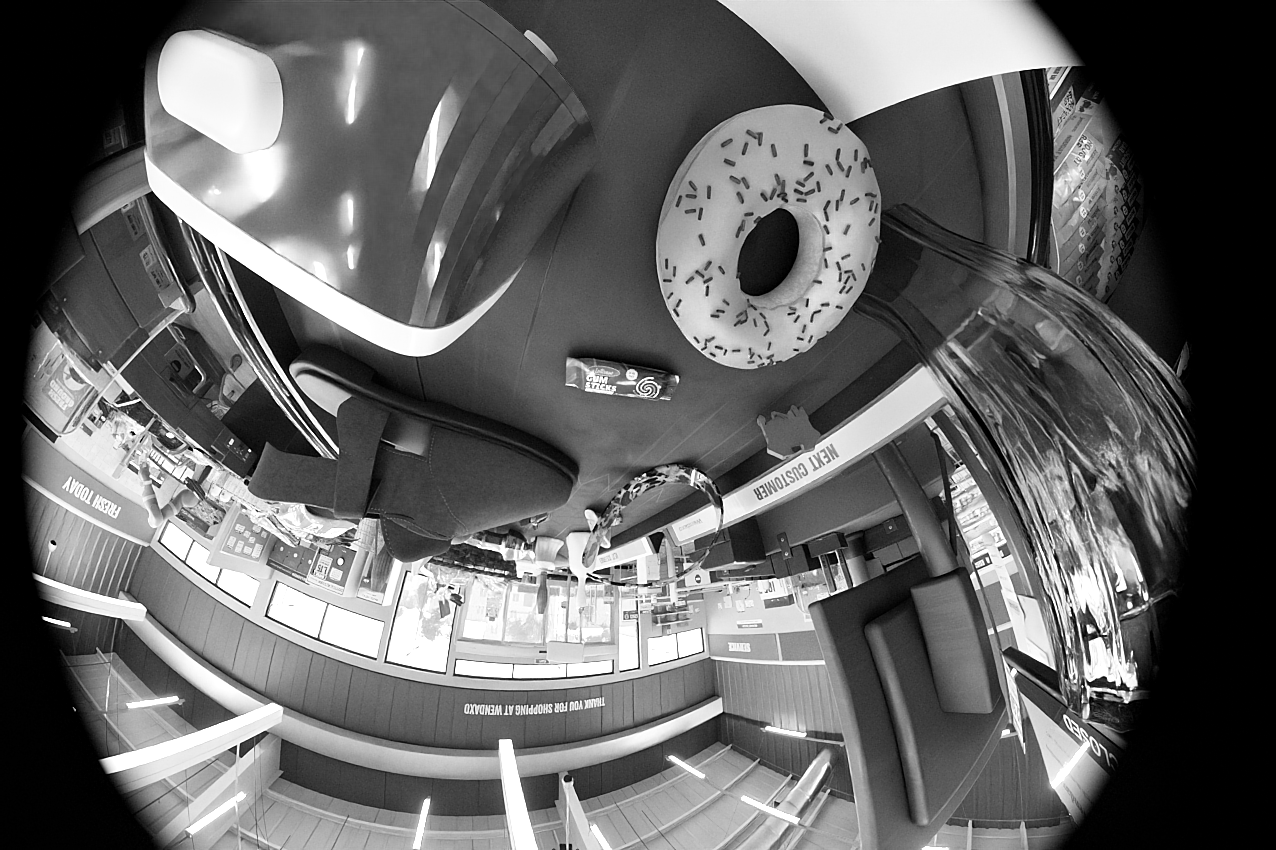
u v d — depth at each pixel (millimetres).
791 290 79
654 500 310
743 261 88
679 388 155
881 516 241
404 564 3972
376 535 1468
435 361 131
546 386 154
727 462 233
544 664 4358
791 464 195
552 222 79
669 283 77
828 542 272
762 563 360
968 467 176
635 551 420
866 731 75
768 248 81
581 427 188
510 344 127
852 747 74
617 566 6637
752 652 4996
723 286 72
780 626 4657
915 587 120
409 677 2845
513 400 163
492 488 161
